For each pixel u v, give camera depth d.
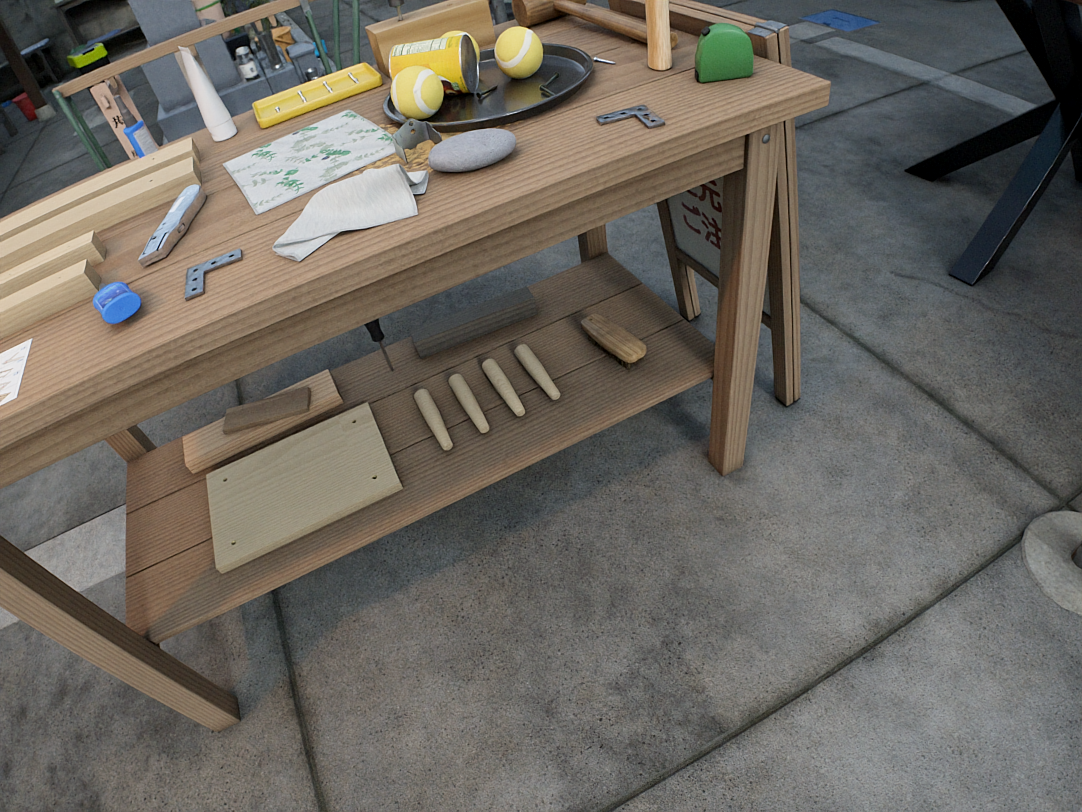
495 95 0.810
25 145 4.353
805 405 1.325
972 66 2.387
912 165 1.872
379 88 0.926
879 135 2.073
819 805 0.826
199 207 0.731
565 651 1.054
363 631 1.143
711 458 1.250
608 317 1.235
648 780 0.896
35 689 1.155
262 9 1.825
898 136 2.051
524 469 1.339
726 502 1.198
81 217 0.747
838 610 1.016
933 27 2.750
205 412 1.663
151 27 2.358
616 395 1.086
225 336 0.569
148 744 1.048
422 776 0.951
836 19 2.980
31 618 0.711
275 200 0.705
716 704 0.952
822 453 1.235
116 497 1.499
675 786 0.882
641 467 1.289
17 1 5.623
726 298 0.941
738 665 0.987
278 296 0.568
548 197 0.626
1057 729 0.814
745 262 0.867
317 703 1.061
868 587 1.032
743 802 0.850
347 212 0.638
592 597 1.113
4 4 5.567
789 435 1.279
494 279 1.851
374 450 1.072
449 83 0.800
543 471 1.326
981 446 1.174
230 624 1.198
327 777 0.970
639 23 0.852
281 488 1.049
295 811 0.939
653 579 1.116
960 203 1.730
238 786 0.977
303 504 1.016
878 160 1.959
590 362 1.158
